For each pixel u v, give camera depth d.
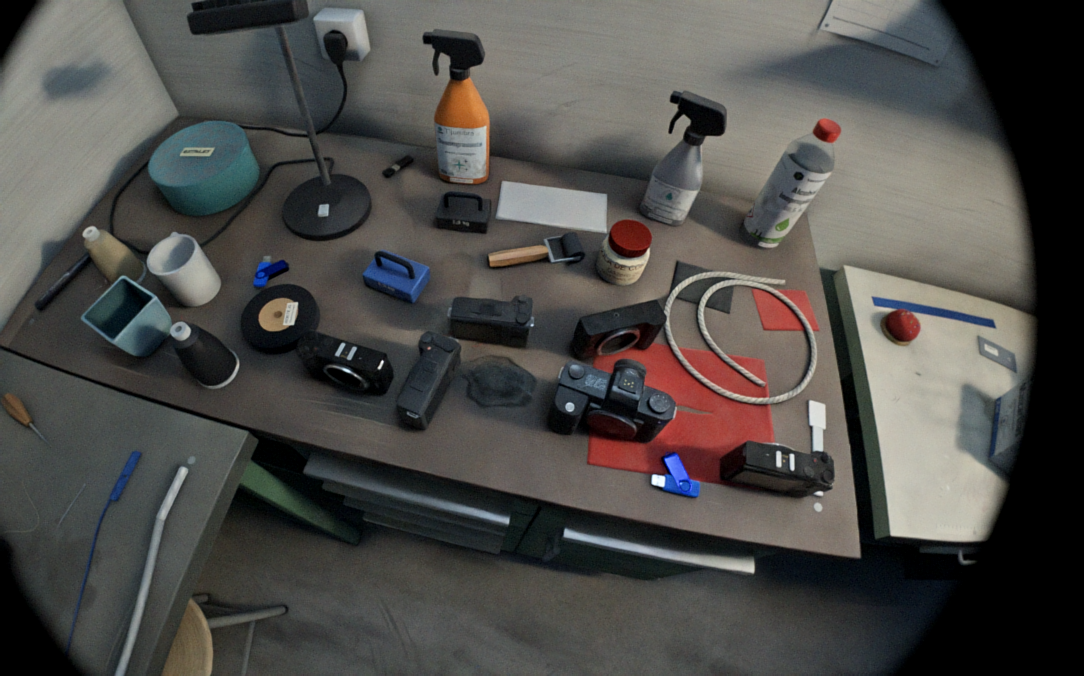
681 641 1.223
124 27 0.844
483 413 0.651
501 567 1.335
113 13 0.807
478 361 0.694
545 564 1.340
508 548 1.179
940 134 0.688
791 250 0.821
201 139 0.859
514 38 0.760
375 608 1.269
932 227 0.841
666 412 0.561
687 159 0.737
